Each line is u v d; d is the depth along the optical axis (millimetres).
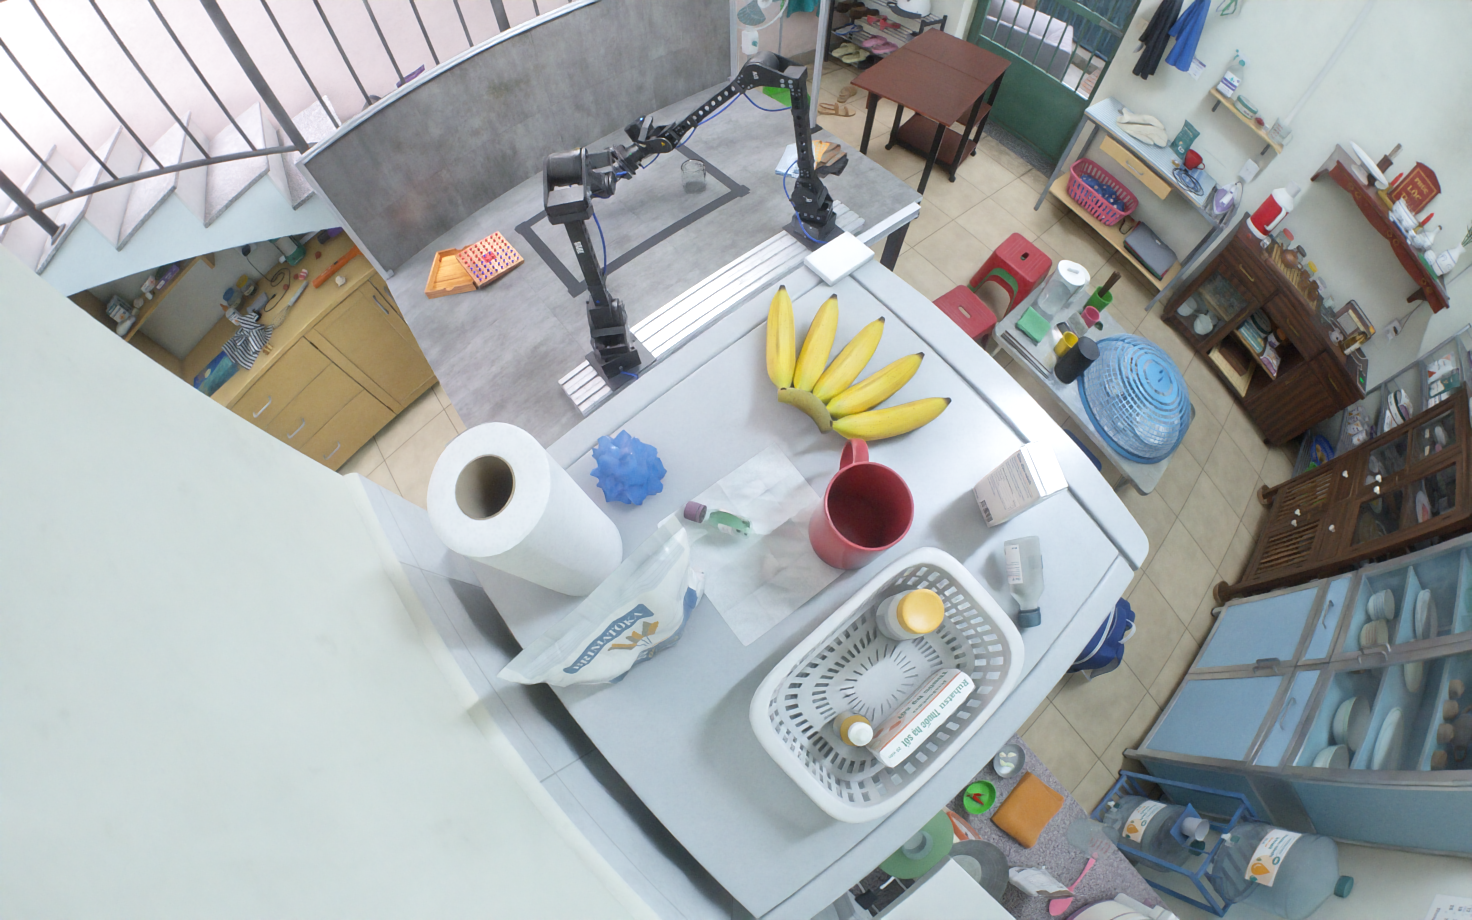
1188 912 1044
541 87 1394
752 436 582
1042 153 2949
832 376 566
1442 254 825
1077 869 962
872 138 2958
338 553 372
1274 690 1190
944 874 505
